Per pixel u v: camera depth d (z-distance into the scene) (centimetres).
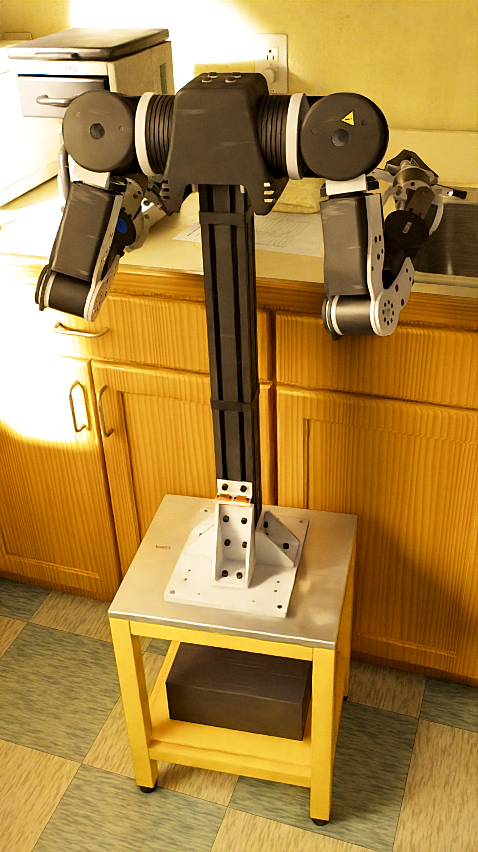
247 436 128.0
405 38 164.6
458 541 149.7
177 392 152.4
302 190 162.9
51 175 184.0
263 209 105.9
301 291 132.1
